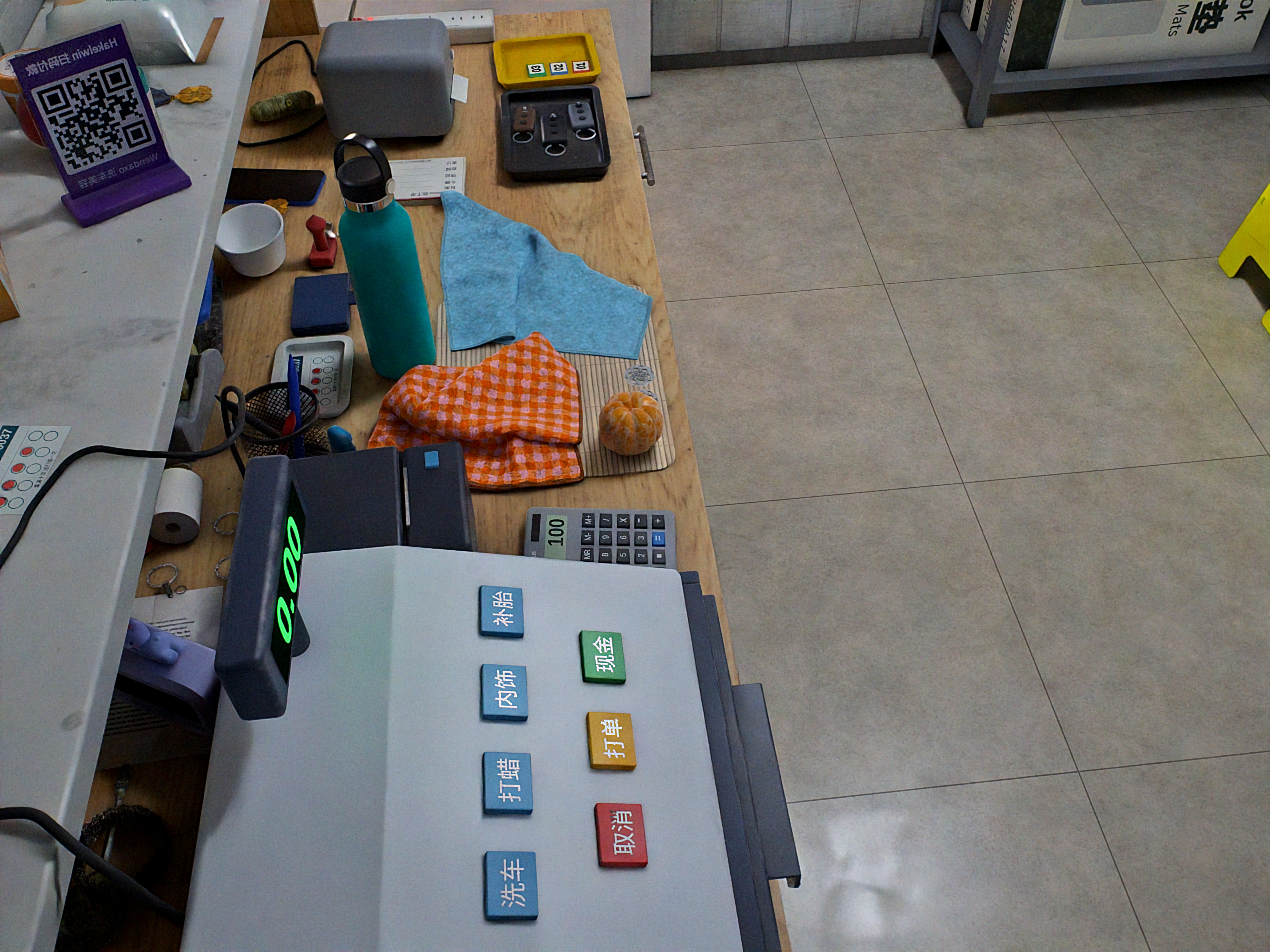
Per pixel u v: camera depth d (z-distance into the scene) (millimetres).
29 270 1035
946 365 2396
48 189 1120
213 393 1255
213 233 1100
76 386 932
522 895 716
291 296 1383
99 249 1054
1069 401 2320
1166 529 2095
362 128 1568
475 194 1519
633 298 1352
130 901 892
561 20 1837
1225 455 2215
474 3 2865
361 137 1091
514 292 1355
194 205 1098
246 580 723
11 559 814
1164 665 1903
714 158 2925
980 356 2413
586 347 1306
